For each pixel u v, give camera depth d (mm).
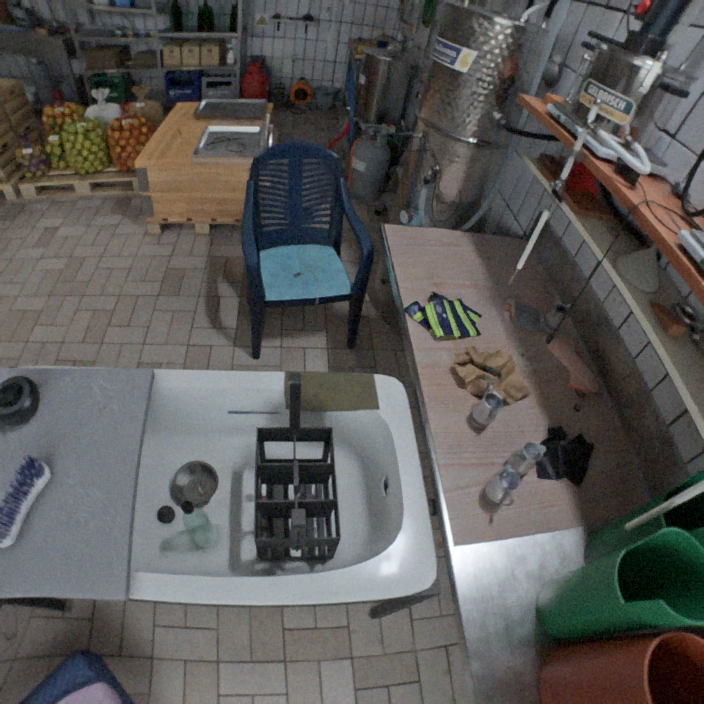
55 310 2146
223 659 1274
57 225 2634
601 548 875
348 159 3769
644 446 1114
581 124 1002
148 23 3668
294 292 1926
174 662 1231
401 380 1267
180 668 1222
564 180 1049
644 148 954
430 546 944
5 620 1192
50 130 2829
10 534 729
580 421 1207
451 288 1501
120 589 737
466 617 818
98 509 834
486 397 1099
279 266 2037
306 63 4331
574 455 1098
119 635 1245
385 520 1092
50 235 2555
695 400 740
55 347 1990
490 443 1114
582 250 1455
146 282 2392
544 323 1451
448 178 1708
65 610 1243
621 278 974
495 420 1165
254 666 1279
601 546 878
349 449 1308
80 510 822
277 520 1158
